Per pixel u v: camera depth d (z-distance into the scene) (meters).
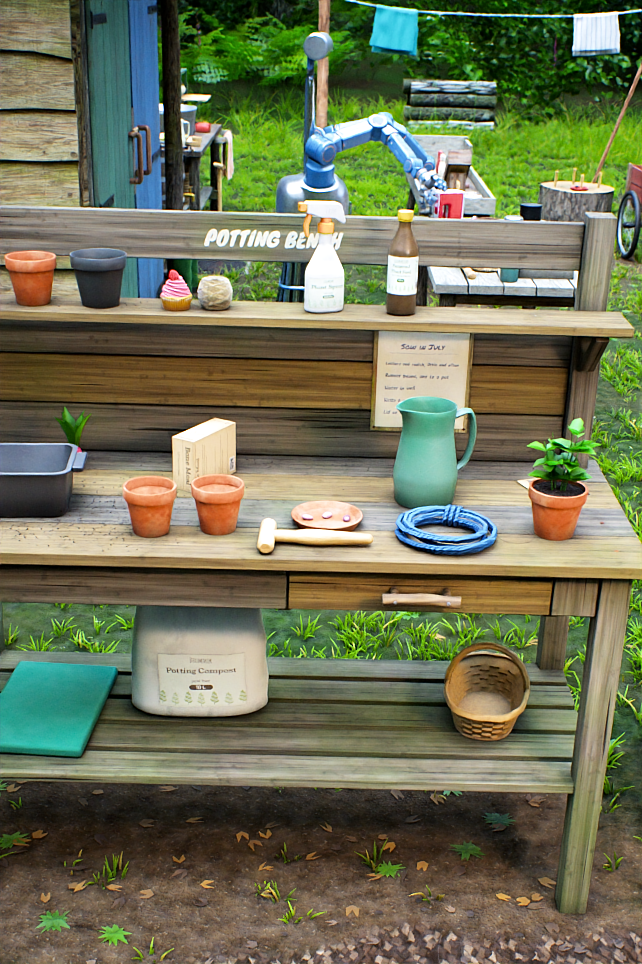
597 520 2.597
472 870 2.904
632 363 6.811
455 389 2.819
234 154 14.186
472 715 2.730
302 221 2.673
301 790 3.168
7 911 2.732
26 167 4.728
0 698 2.844
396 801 3.140
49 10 4.501
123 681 2.983
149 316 2.585
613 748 3.386
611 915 2.778
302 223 2.675
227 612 2.770
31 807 3.073
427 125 15.471
